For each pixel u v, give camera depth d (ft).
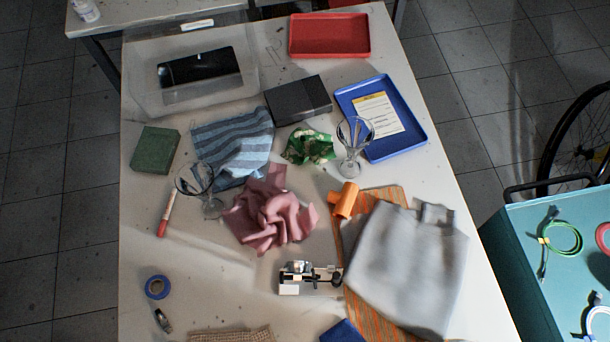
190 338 3.058
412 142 3.764
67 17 4.759
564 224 3.430
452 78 7.365
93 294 5.819
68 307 5.747
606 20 7.892
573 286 3.200
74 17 4.755
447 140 6.785
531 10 8.069
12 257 6.103
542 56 7.533
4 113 7.325
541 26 7.869
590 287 3.192
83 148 6.936
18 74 7.734
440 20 8.018
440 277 3.145
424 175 3.620
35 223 6.340
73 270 5.985
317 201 3.539
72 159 6.844
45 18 8.398
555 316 3.104
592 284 3.202
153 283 3.239
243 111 3.992
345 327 3.024
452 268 3.156
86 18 4.635
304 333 3.059
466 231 3.376
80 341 5.537
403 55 4.251
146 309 3.173
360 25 4.449
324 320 3.096
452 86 7.283
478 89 7.236
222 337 3.043
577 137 6.735
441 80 7.351
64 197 6.529
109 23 4.691
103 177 6.671
